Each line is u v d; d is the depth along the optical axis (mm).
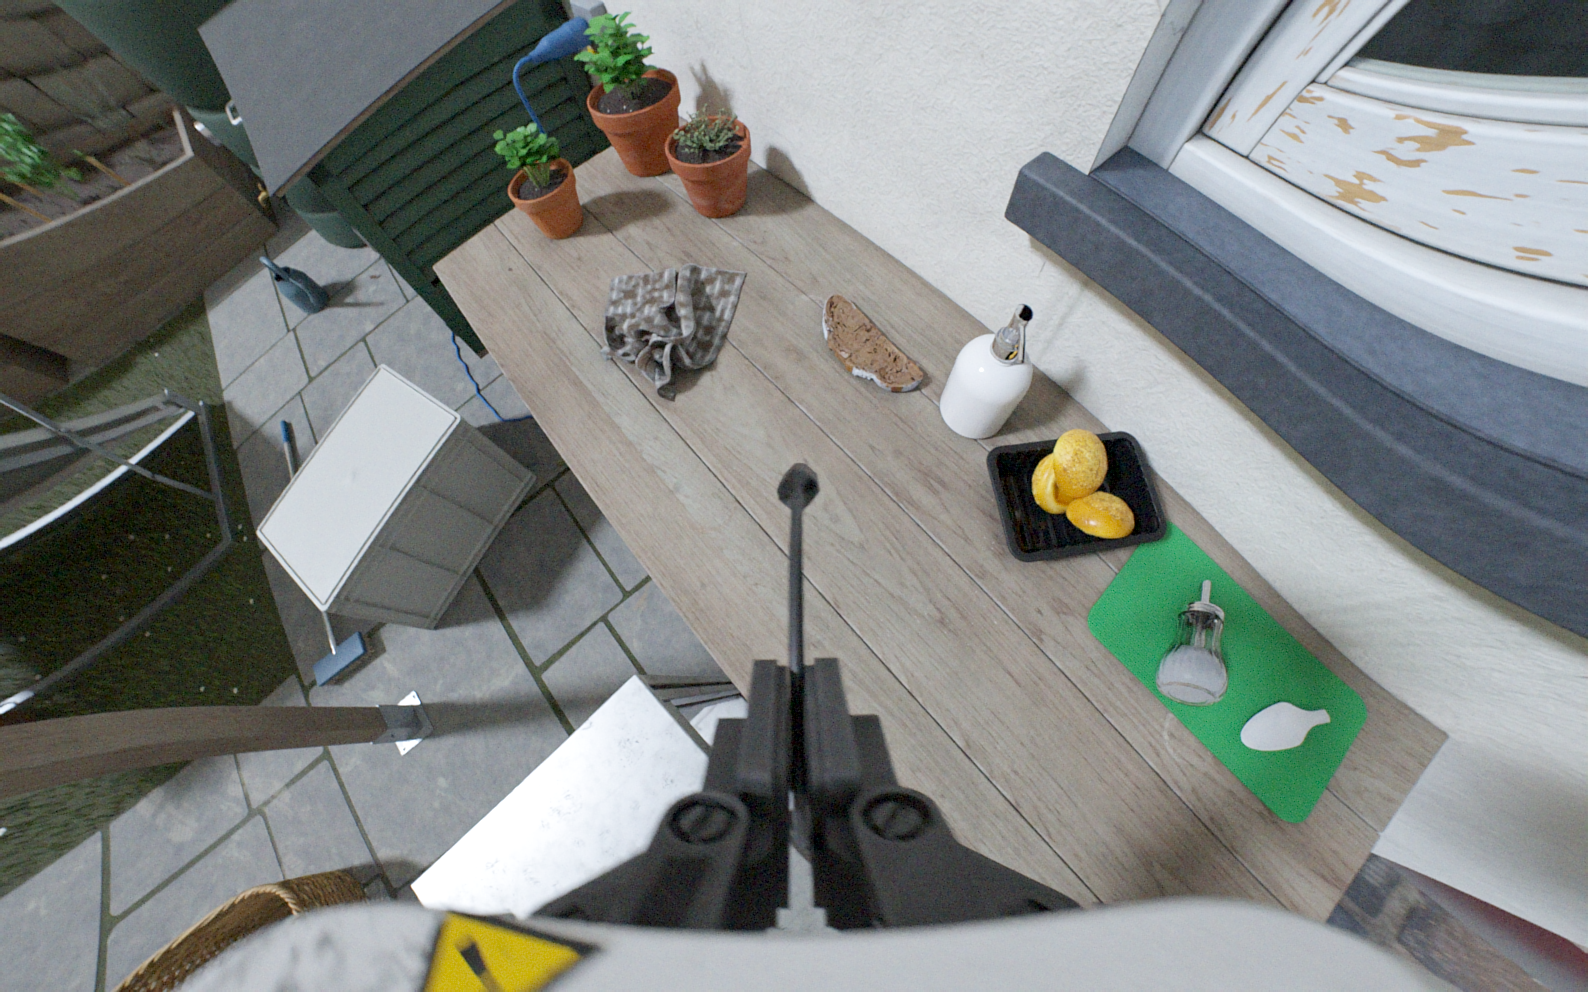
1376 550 384
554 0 915
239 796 1336
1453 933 944
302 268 2246
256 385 1983
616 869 60
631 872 54
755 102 732
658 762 505
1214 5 311
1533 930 941
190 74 1415
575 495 1597
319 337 2029
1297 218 351
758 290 738
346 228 2085
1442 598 365
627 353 692
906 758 502
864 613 561
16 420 2131
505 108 1026
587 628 1443
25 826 1374
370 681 1442
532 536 1562
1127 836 442
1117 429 597
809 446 640
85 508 1856
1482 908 953
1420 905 960
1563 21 1691
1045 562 557
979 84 440
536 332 757
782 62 622
